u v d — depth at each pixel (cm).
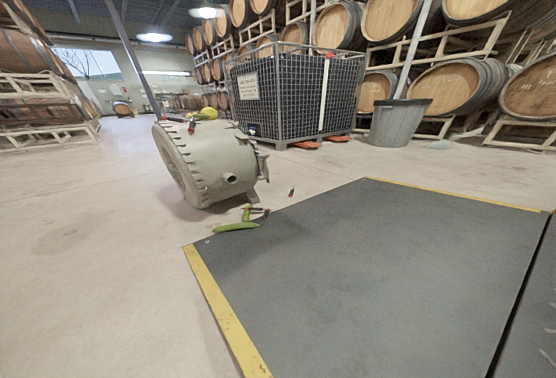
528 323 39.5
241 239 74.3
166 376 38.7
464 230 68.4
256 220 87.0
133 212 98.6
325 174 137.2
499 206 81.2
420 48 231.8
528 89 148.8
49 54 313.3
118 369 40.1
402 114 174.8
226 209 97.9
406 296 46.8
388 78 211.5
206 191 75.4
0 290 58.8
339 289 50.2
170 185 129.5
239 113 233.8
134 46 958.3
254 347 39.2
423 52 225.3
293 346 38.8
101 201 111.5
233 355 41.5
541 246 58.8
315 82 181.7
